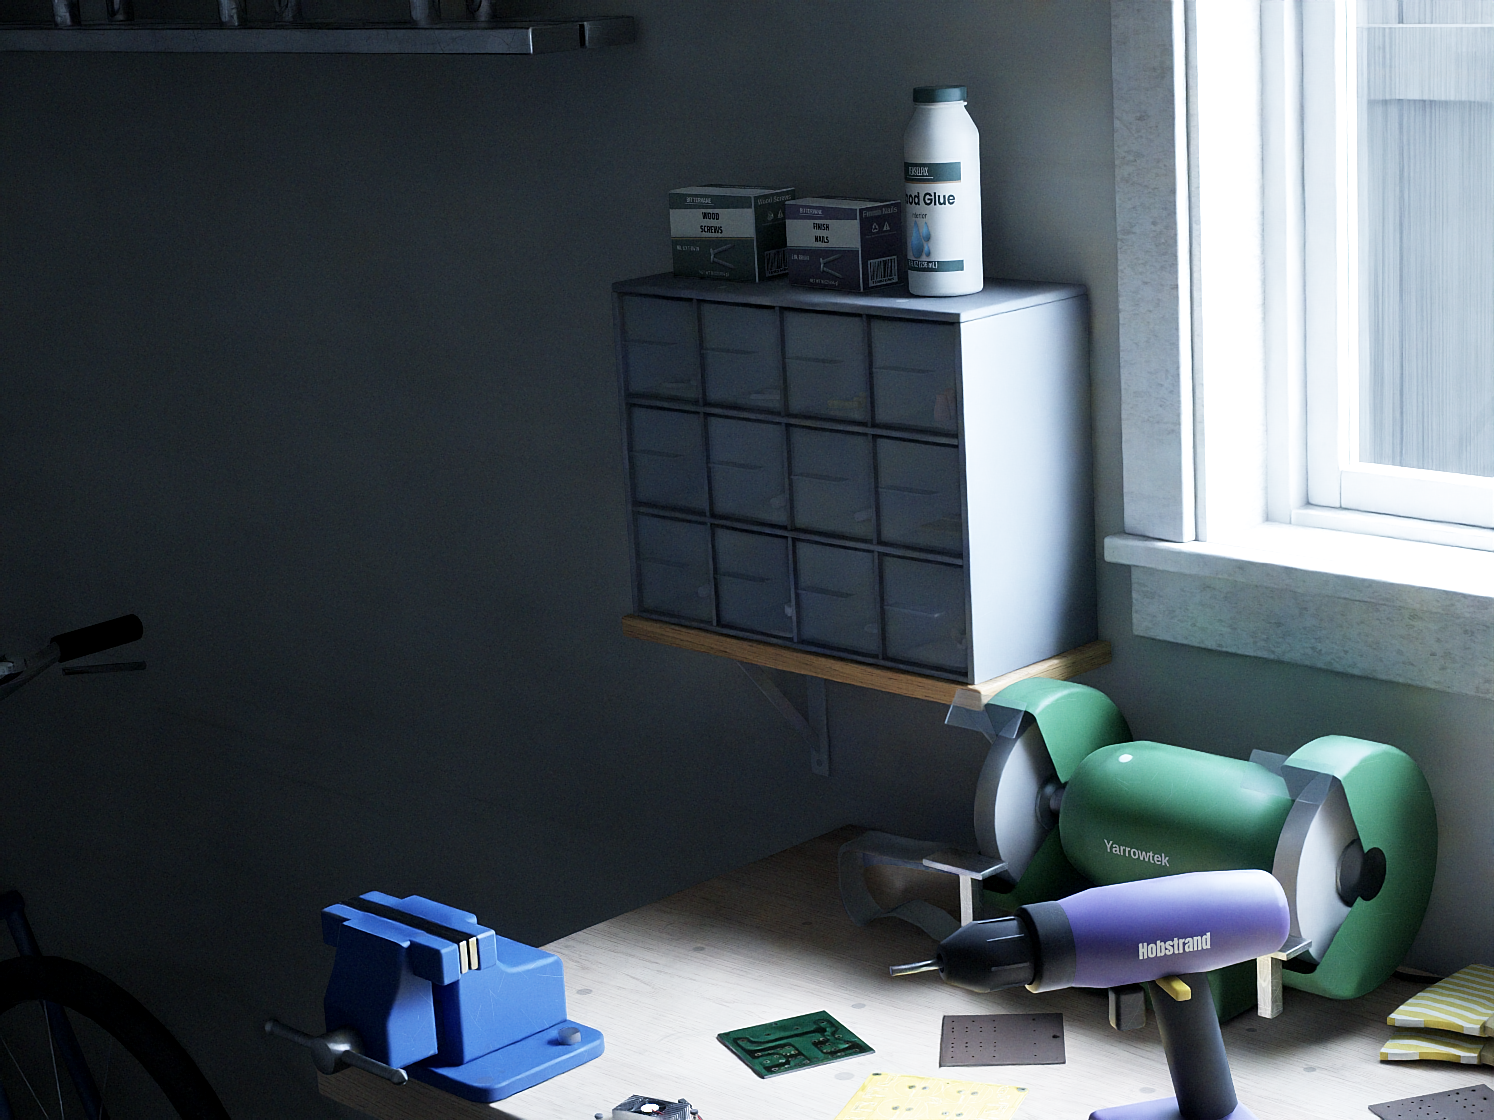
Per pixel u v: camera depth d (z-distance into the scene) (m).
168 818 3.514
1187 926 1.767
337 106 2.986
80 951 3.736
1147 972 1.770
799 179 2.543
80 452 3.481
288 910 3.369
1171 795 2.161
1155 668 2.375
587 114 2.720
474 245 2.877
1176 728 2.373
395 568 3.082
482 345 2.901
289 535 3.208
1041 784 2.289
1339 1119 1.992
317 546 3.175
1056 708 2.266
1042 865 2.279
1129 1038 2.147
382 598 3.110
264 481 3.220
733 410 2.425
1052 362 2.312
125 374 3.374
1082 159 2.318
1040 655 2.350
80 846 3.679
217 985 3.516
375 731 3.171
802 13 2.499
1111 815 2.189
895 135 2.453
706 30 2.586
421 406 2.992
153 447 3.365
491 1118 2.095
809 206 2.384
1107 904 1.765
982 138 2.387
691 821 2.828
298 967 3.380
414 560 3.056
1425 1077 2.051
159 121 3.217
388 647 3.121
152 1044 2.918
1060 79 2.317
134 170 3.273
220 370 3.236
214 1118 2.878
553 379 2.835
